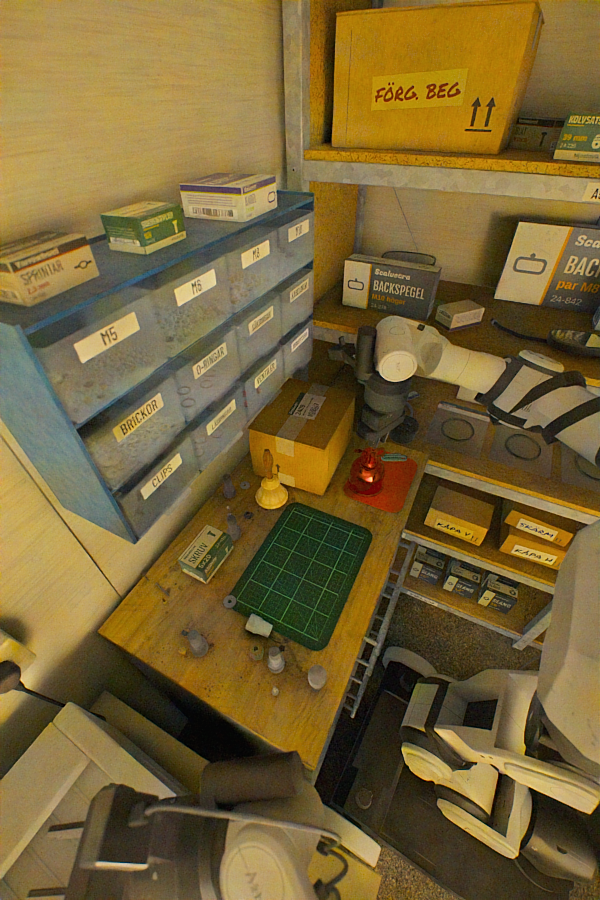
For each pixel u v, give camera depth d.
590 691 0.340
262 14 0.640
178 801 0.364
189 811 0.258
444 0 0.838
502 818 0.972
